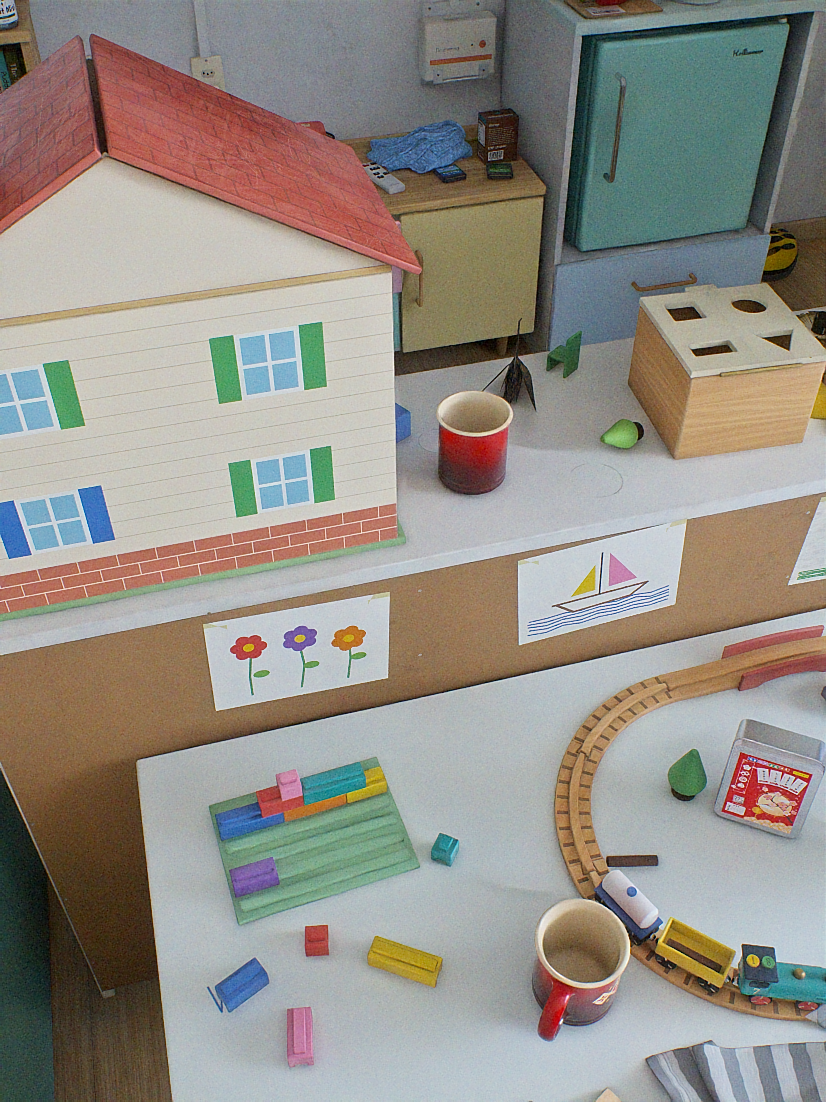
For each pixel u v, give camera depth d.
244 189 0.908
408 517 1.252
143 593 1.162
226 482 1.092
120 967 1.600
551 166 2.579
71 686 1.189
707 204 2.686
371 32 2.658
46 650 1.143
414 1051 1.024
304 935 1.111
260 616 1.194
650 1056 1.018
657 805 1.220
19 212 0.849
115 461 1.040
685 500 1.269
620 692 1.329
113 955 1.573
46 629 1.128
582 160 2.574
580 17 2.308
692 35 2.391
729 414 1.290
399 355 2.956
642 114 2.480
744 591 1.398
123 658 1.181
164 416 1.022
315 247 0.949
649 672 1.364
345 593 1.206
